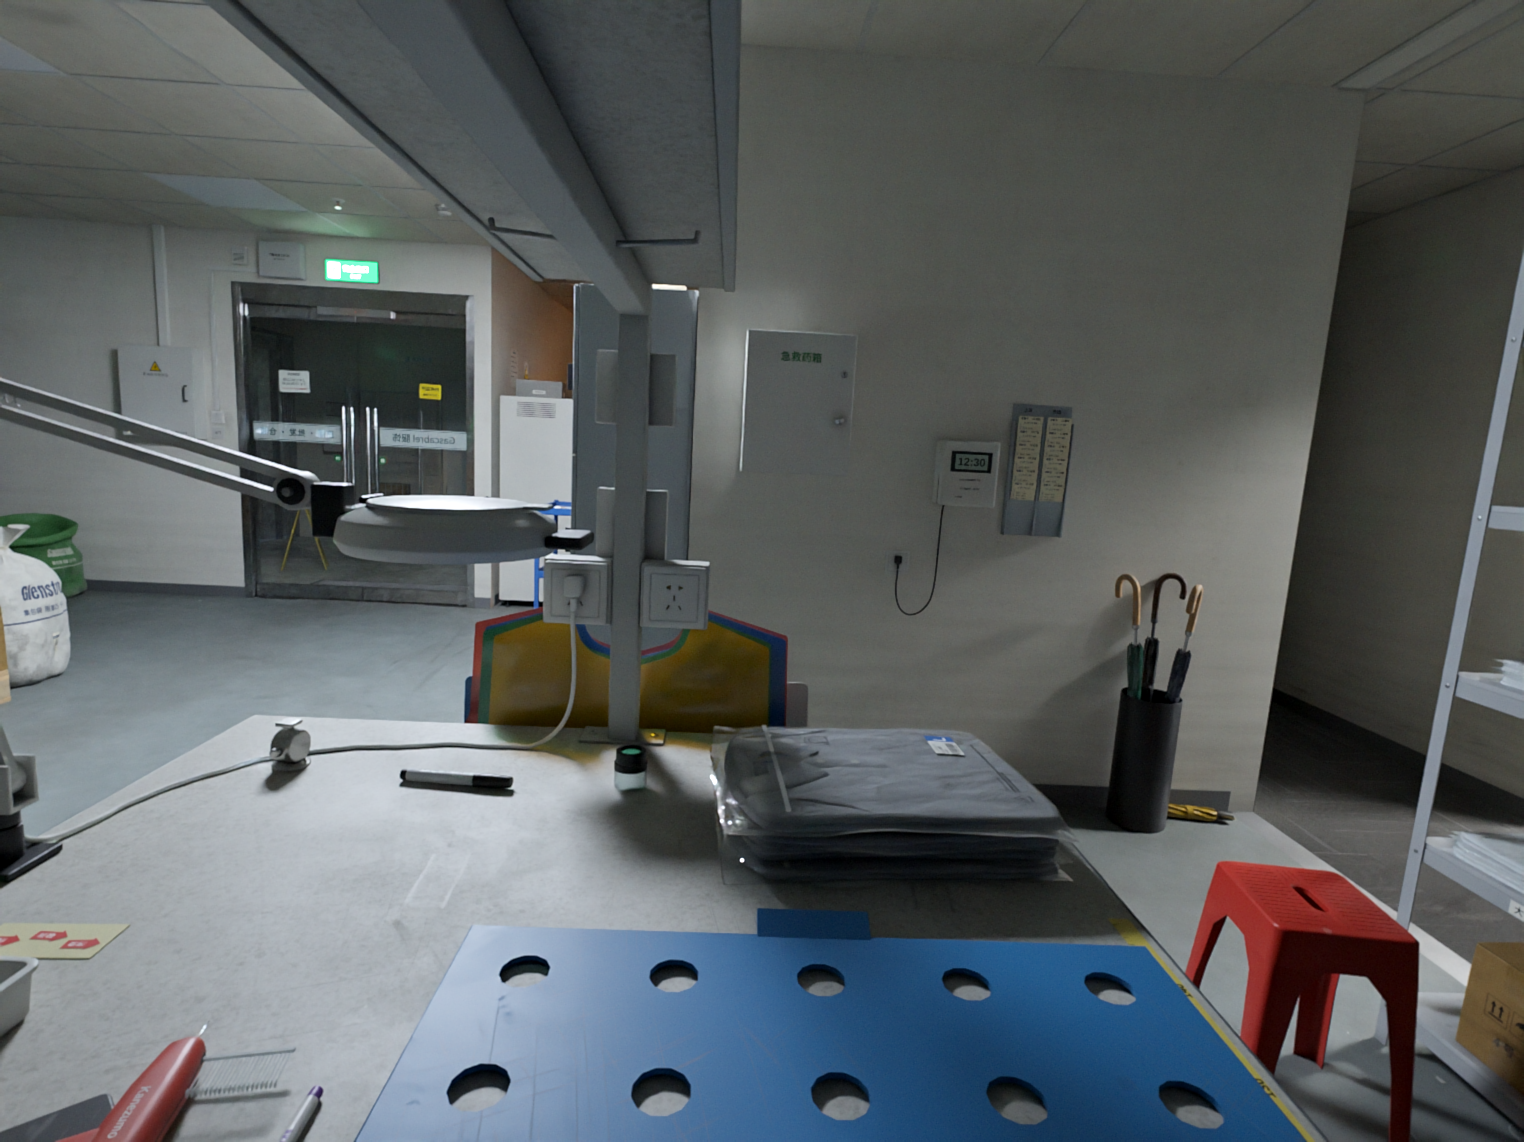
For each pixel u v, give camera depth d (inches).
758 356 100.53
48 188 182.11
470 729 45.06
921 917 28.98
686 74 17.40
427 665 170.63
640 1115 19.43
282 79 117.93
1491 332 129.78
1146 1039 22.94
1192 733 116.40
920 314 106.18
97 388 217.60
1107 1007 24.21
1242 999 76.07
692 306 105.95
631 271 33.57
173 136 143.80
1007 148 103.27
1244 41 93.66
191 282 214.09
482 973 24.25
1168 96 102.85
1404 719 142.76
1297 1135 19.87
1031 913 29.61
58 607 149.60
